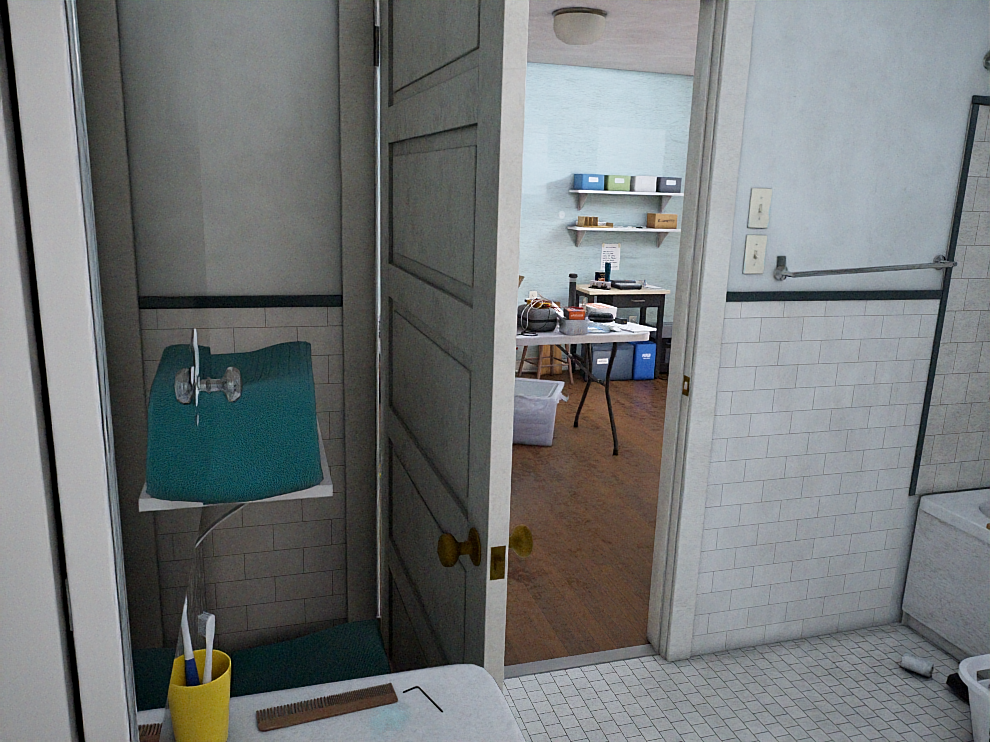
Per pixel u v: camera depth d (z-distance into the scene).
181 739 0.890
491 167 1.088
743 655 2.573
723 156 2.164
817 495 2.558
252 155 1.828
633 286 6.115
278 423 1.215
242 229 1.859
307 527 2.072
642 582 3.032
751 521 2.503
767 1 2.116
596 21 4.111
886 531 2.684
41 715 0.290
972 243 2.505
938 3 2.272
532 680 2.406
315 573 2.108
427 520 1.601
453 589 1.420
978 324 2.591
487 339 1.140
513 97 1.040
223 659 0.930
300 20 1.792
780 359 2.391
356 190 1.898
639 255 6.518
